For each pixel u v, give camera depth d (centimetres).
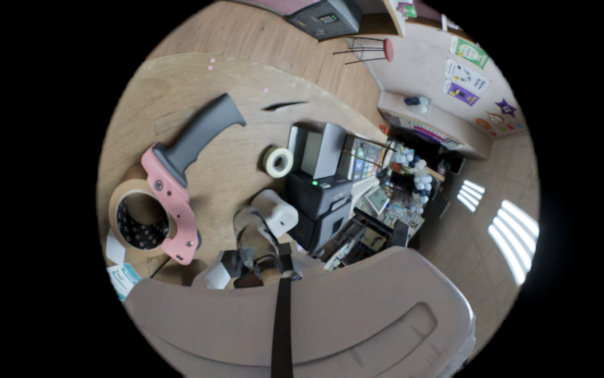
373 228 587.9
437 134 191.4
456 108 105.6
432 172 278.5
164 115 5.4
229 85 10.1
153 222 8.3
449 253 163.4
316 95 21.6
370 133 51.3
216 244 20.2
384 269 5.5
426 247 294.1
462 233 147.7
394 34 30.7
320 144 23.0
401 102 199.3
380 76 155.8
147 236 5.9
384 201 51.8
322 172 27.5
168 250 7.7
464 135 128.9
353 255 666.9
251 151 18.6
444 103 121.1
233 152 16.3
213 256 20.3
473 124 99.4
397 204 301.7
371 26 34.9
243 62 9.1
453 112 124.2
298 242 31.4
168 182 6.7
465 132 124.7
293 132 22.7
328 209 27.0
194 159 9.5
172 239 8.2
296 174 26.6
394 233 35.3
